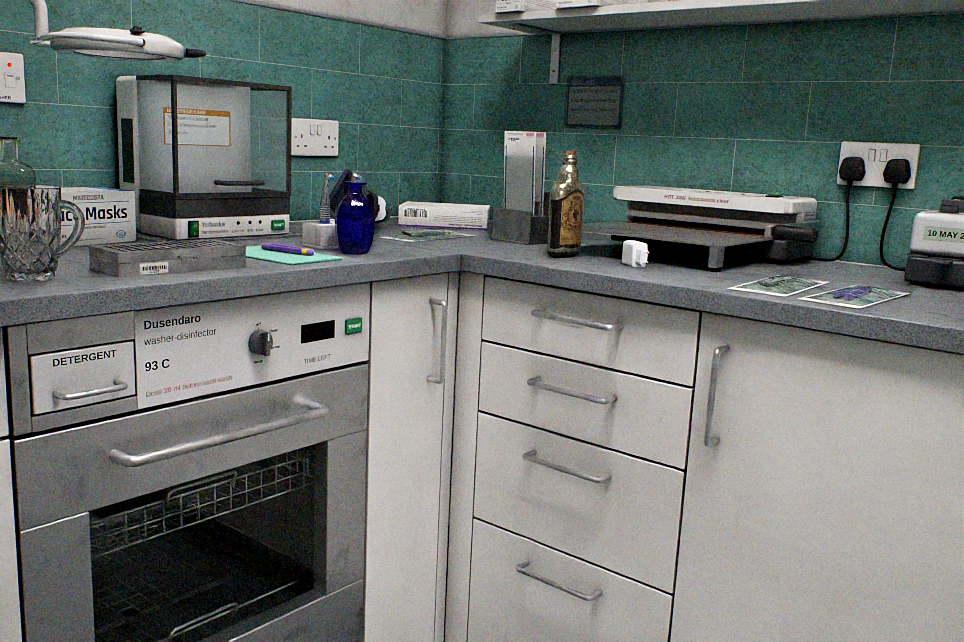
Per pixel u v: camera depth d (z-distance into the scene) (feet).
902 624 4.042
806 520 4.272
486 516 5.616
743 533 4.493
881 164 5.631
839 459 4.134
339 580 5.116
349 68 7.042
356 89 7.134
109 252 3.993
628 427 4.855
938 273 4.838
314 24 6.707
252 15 6.276
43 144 5.303
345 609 5.195
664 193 6.024
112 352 3.788
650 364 4.717
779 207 5.529
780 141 6.054
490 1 7.505
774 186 6.119
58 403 3.640
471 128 7.780
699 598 4.702
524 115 7.398
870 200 5.728
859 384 4.033
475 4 7.611
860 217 5.780
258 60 6.375
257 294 4.258
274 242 5.518
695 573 4.699
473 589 5.770
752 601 4.507
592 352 4.945
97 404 3.781
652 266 5.224
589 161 7.048
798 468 4.266
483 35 7.561
